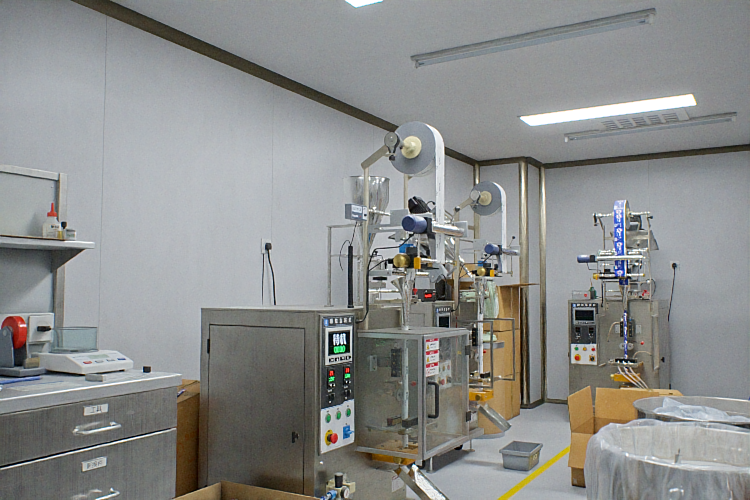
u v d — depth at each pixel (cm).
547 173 679.3
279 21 320.4
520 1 297.5
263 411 262.7
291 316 258.2
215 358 277.1
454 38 341.4
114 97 303.9
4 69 260.6
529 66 383.8
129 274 308.4
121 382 184.0
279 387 259.3
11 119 262.5
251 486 252.6
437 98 448.3
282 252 404.5
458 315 434.1
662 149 608.2
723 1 296.9
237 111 373.7
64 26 283.3
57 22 280.5
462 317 448.5
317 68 388.2
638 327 540.6
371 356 284.4
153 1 298.5
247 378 267.8
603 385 553.4
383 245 509.0
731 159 595.0
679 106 462.7
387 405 296.6
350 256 278.4
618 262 524.7
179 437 277.4
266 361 263.2
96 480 177.7
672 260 615.5
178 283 333.5
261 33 335.4
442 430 417.4
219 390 275.1
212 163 356.0
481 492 369.2
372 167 498.1
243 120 377.8
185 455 279.9
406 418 284.8
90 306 290.4
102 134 298.0
